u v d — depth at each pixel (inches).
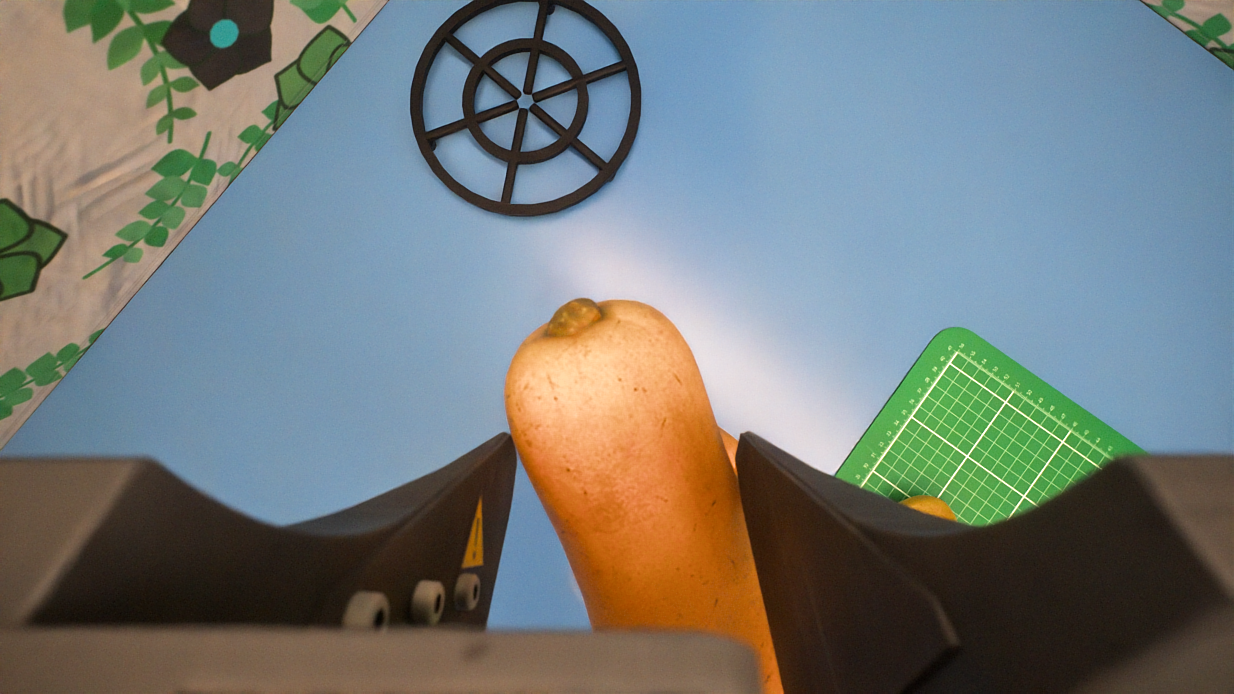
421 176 19.39
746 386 18.61
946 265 18.55
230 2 15.51
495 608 18.57
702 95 19.15
